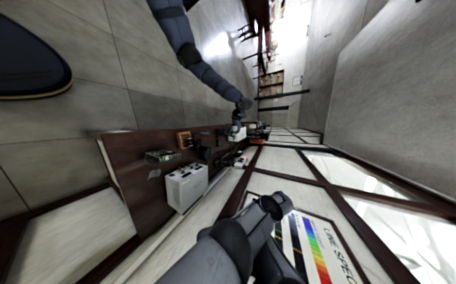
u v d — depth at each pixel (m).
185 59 0.302
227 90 0.321
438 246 0.741
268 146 1.835
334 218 0.465
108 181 0.725
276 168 0.973
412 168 0.678
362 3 1.990
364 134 1.108
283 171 0.911
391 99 0.968
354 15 2.185
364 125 1.149
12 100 0.457
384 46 1.281
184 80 1.413
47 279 0.304
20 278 0.308
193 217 0.491
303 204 0.547
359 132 1.179
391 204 0.531
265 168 0.980
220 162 0.845
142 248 0.373
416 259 0.882
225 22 2.378
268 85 6.722
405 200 0.534
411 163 0.691
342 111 1.629
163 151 0.375
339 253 0.339
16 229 0.442
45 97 0.521
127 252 0.352
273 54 6.418
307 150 1.548
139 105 0.960
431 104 0.700
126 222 0.475
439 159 0.589
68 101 0.628
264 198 0.063
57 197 0.614
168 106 1.222
